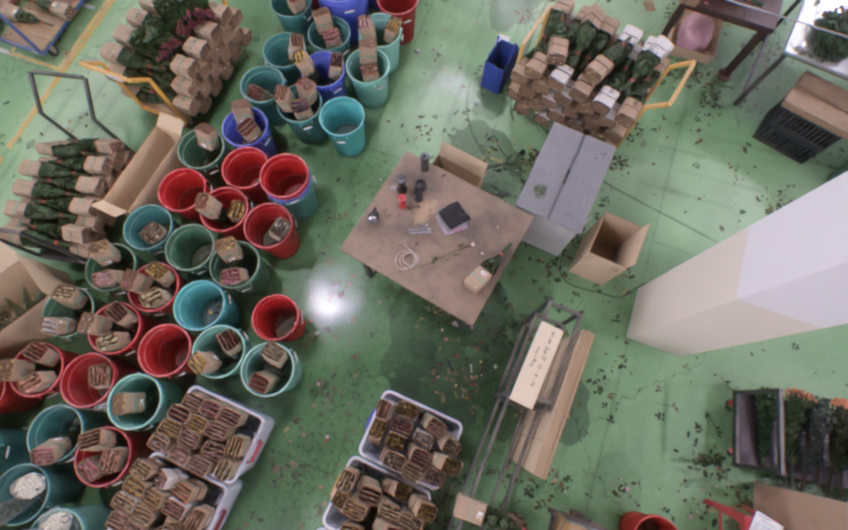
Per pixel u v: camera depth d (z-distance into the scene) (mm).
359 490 3338
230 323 4202
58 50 5240
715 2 4452
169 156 4336
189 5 4364
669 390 4134
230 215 4113
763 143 4837
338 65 4478
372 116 4986
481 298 3617
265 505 3900
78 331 3729
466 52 5214
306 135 4690
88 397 3910
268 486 3942
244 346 3799
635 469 3950
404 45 5250
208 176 4494
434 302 3611
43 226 4125
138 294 4049
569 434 4037
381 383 4178
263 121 4580
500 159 4819
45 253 4352
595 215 4625
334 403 4131
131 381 3821
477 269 3570
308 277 4473
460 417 4087
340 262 4513
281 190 4507
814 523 3373
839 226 2132
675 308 3478
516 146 4861
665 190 4697
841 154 4794
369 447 3847
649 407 4094
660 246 4525
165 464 3546
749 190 4687
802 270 2271
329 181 4767
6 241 3988
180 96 4536
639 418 4068
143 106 4809
